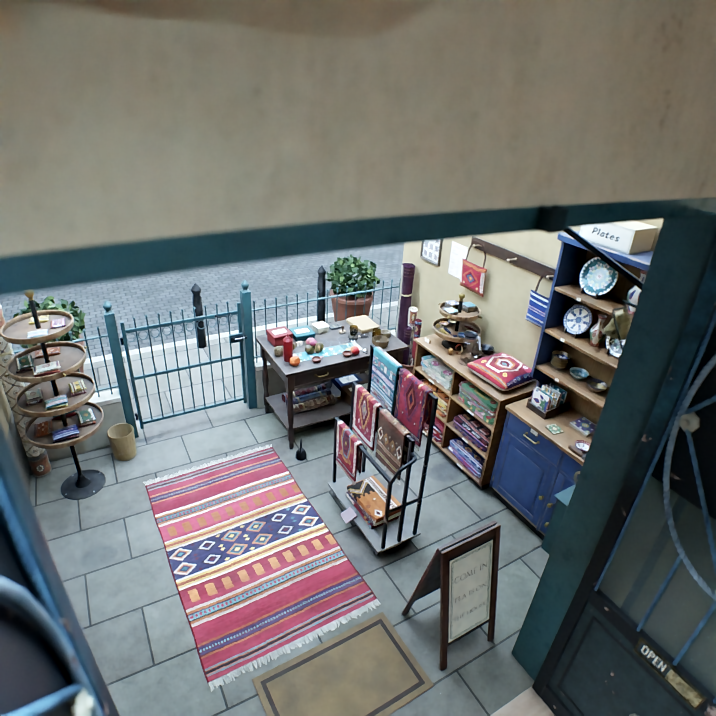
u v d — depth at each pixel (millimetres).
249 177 659
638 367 1752
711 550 1582
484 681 2594
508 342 3963
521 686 2572
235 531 3444
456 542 2467
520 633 2635
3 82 483
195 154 612
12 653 554
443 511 3721
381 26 654
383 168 754
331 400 4560
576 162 960
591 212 1051
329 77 652
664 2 892
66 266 592
